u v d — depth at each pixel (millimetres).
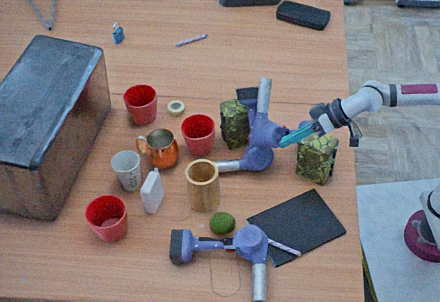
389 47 3266
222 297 1338
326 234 1458
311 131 1250
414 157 2696
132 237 1439
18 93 1394
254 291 1315
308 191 1550
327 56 1966
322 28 2052
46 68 1466
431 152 2723
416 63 3177
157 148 1627
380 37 3327
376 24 3414
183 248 1345
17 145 1289
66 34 1991
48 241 1422
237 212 1505
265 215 1490
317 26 2046
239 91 1496
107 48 1948
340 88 1855
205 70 1890
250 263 1402
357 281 1380
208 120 1618
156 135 1591
